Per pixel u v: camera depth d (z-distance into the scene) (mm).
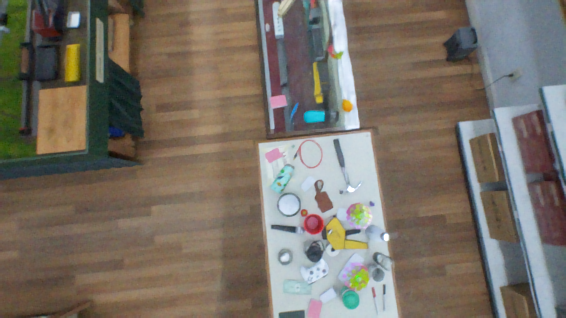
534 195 2033
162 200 2549
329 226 1580
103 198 2551
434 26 2836
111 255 2470
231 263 2462
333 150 1693
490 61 2647
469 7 2831
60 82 1886
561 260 1994
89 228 2507
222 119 2674
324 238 1571
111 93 2182
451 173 2595
